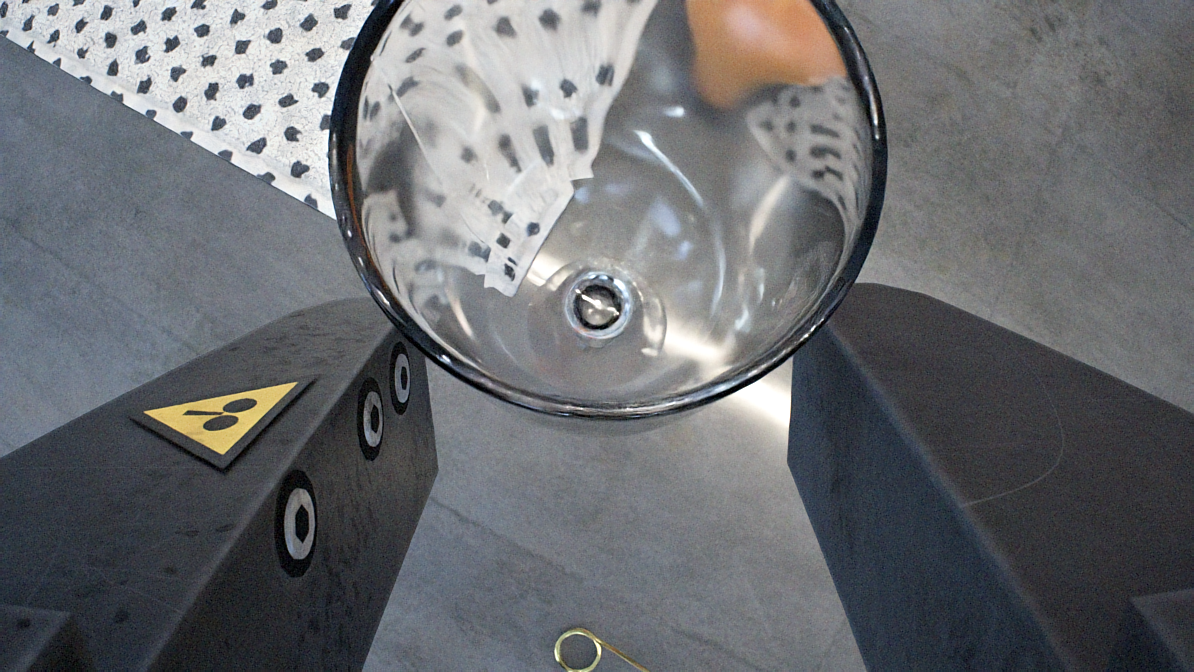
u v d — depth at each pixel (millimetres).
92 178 293
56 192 293
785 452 282
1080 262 290
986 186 293
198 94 292
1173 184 294
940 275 289
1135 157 295
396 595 276
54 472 57
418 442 98
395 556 85
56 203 292
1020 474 53
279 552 55
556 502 280
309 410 68
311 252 290
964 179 293
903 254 290
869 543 69
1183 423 58
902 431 61
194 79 293
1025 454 55
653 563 278
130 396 72
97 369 285
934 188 293
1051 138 295
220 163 294
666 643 275
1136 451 54
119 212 292
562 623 275
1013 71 299
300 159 289
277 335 88
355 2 296
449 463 281
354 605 71
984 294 288
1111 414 61
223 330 286
